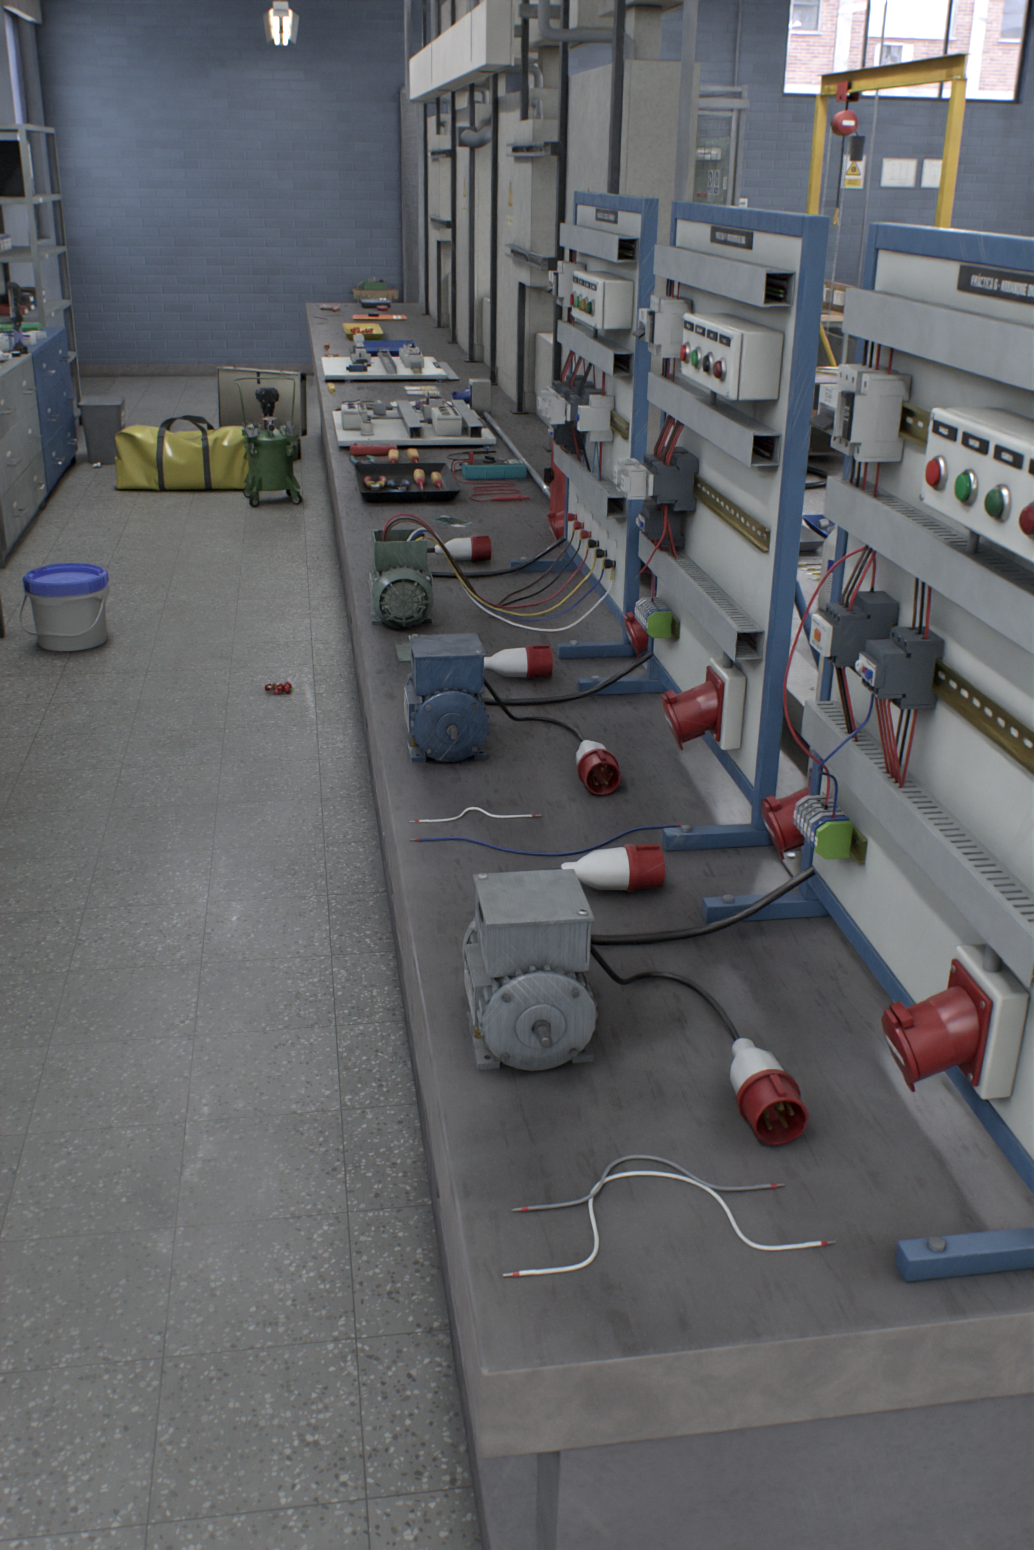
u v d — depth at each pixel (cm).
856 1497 126.4
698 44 1174.9
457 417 469.7
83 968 326.0
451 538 355.9
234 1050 297.1
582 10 449.0
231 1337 224.4
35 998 314.0
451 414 472.6
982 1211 128.7
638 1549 124.7
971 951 129.2
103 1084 285.3
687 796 212.6
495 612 297.9
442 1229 233.9
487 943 141.9
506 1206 128.4
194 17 1110.9
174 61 1120.9
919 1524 129.2
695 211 210.8
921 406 138.9
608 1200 129.3
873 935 157.3
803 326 169.7
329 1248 243.4
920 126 1227.9
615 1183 131.5
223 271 1188.2
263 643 546.9
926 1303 118.1
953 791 136.0
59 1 1092.4
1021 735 122.3
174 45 1116.5
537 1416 113.5
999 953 120.0
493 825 202.2
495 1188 130.6
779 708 189.4
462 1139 137.1
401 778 217.1
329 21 1126.6
